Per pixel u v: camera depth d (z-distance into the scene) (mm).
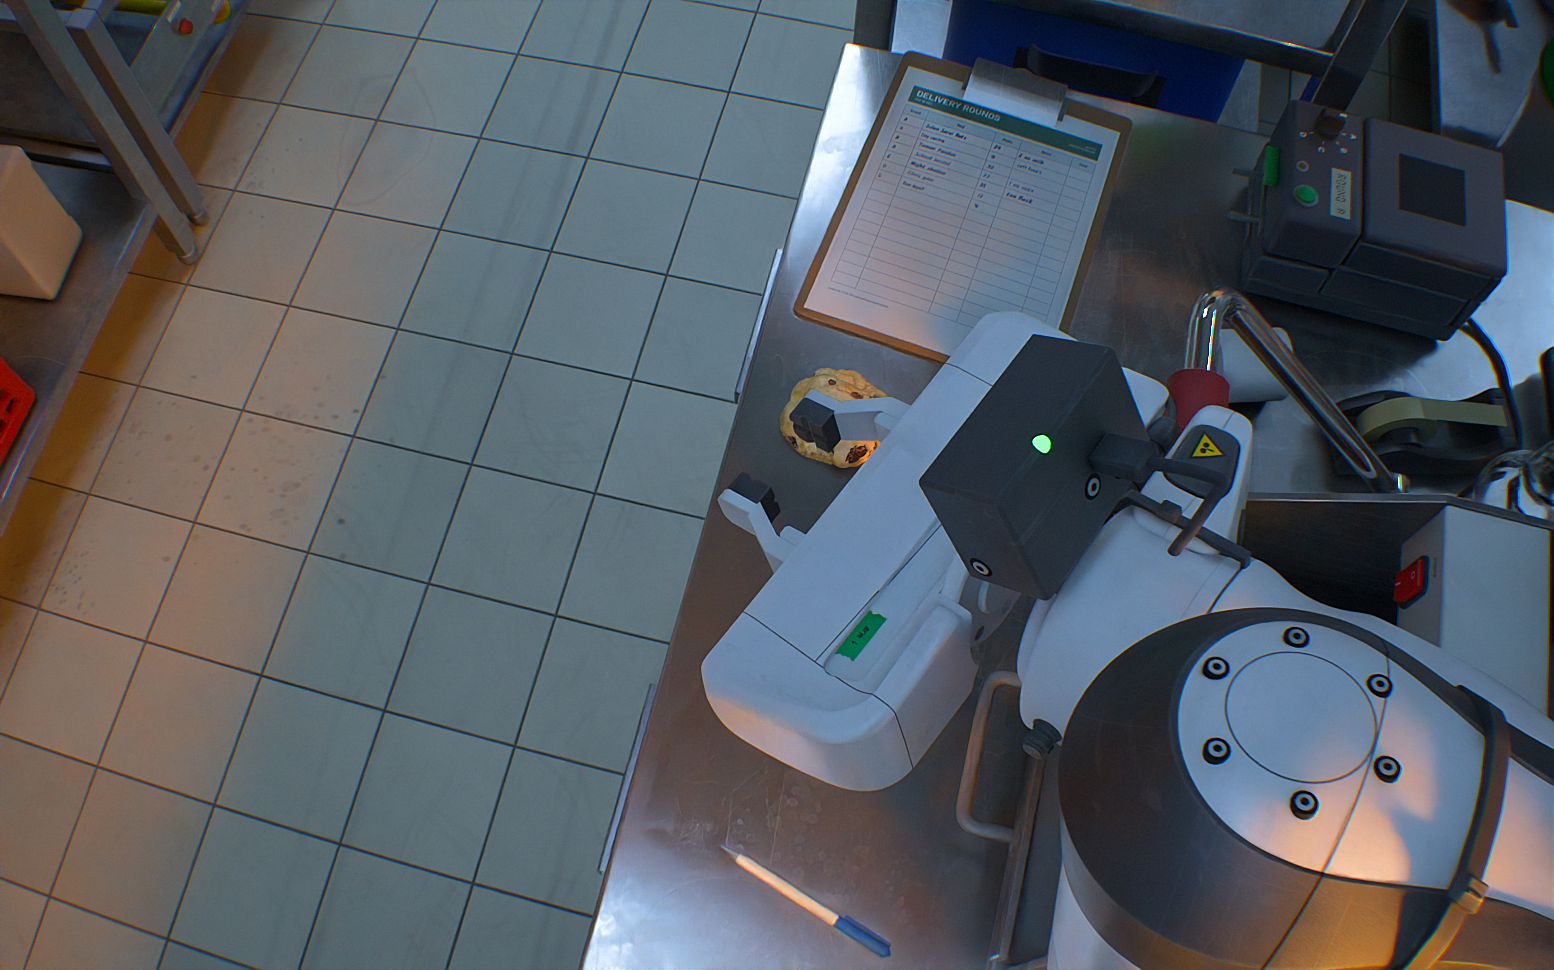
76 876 1745
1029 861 895
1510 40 2136
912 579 468
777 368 1098
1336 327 1122
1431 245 1010
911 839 946
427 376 2067
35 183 1783
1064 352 396
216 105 2291
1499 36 2139
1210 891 268
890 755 448
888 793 959
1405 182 1034
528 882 1760
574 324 2106
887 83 1222
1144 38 1354
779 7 2381
